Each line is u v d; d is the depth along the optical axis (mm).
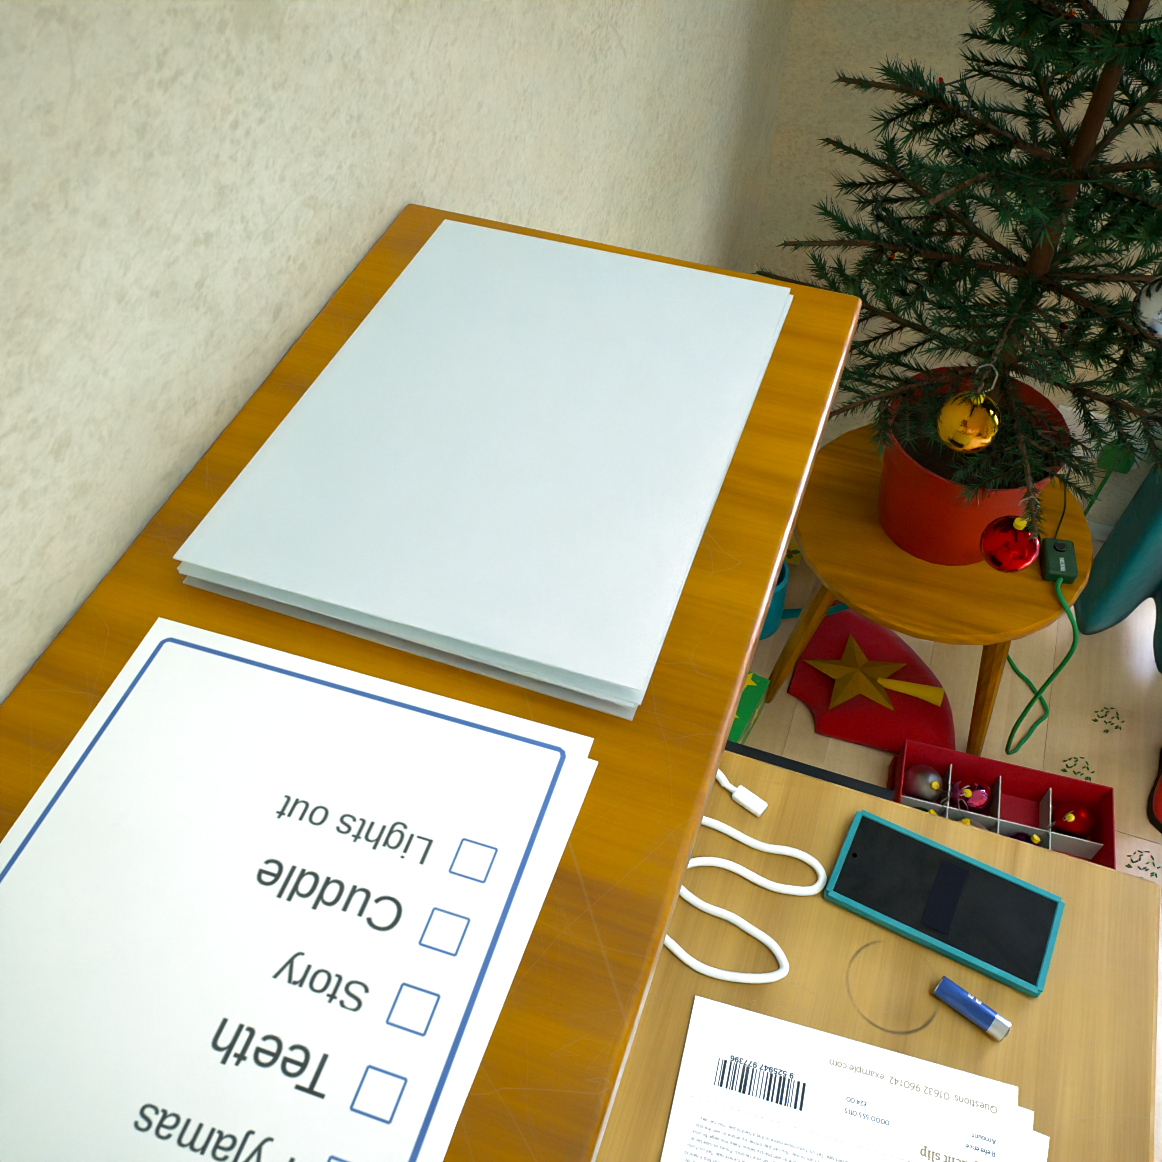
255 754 320
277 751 320
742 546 372
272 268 415
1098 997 727
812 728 1722
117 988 277
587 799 312
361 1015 273
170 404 377
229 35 355
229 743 322
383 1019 273
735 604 356
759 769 835
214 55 350
